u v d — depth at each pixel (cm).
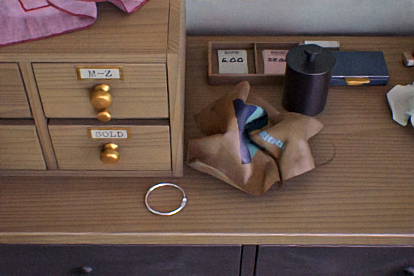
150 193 97.2
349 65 112.5
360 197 96.6
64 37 83.2
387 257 98.9
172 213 94.4
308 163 95.2
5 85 85.2
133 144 93.7
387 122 106.6
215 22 121.6
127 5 87.4
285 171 95.5
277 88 111.9
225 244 96.5
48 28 84.2
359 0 117.7
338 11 119.5
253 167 99.2
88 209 95.3
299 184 98.2
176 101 87.2
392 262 100.0
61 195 97.0
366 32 123.1
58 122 91.2
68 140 93.1
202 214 94.6
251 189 96.9
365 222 93.6
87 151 94.9
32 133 92.1
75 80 84.4
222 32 123.3
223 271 102.2
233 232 92.6
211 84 112.6
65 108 88.3
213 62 115.6
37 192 97.3
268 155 99.2
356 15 120.2
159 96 86.5
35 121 90.5
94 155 95.6
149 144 93.7
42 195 97.0
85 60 81.8
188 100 110.0
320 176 99.2
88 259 99.8
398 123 106.4
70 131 91.7
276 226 93.2
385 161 101.1
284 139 96.6
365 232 92.5
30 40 82.7
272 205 95.7
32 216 94.5
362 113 107.9
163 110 88.5
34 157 96.0
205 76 113.9
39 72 83.4
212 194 97.0
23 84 85.3
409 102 107.8
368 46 119.1
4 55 81.3
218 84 112.6
